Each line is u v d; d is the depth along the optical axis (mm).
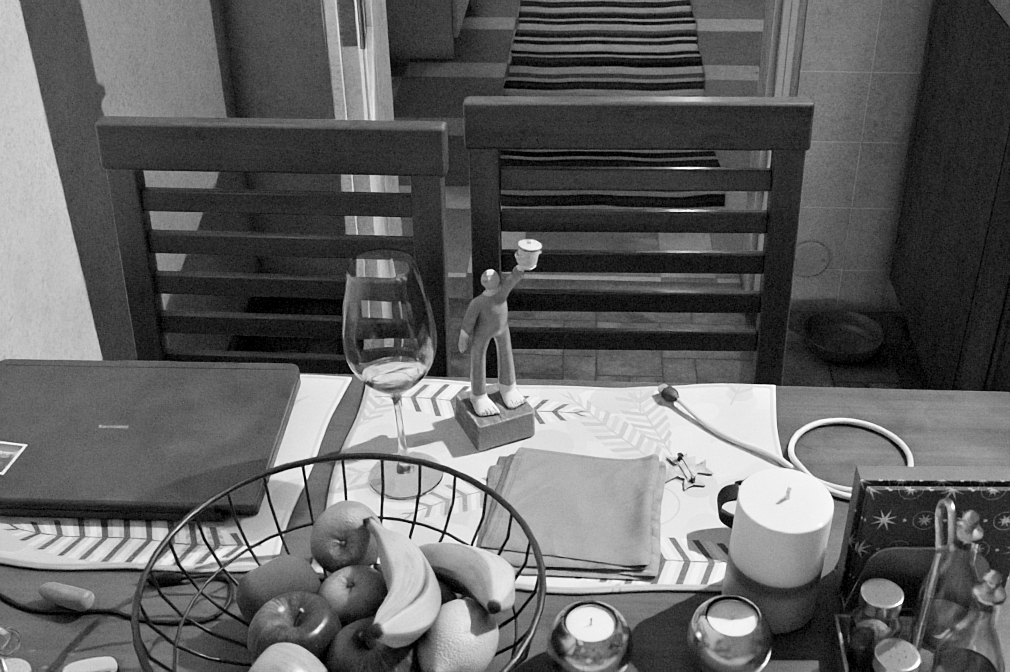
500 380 1188
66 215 1768
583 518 1086
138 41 2028
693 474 1143
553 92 3851
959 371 2161
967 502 936
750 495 948
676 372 2573
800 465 1139
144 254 1450
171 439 1170
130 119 1386
